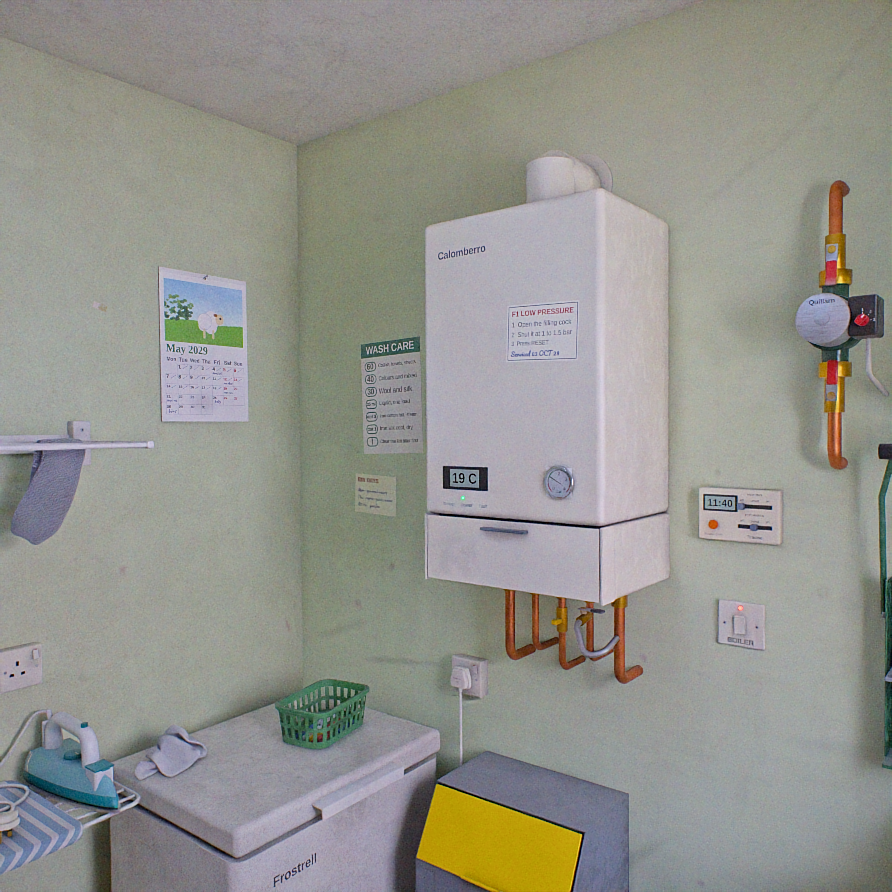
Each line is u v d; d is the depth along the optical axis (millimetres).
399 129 1980
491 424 1458
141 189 1851
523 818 1529
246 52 1675
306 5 1491
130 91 1827
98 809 1482
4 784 1552
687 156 1514
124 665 1828
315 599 2223
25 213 1643
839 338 1227
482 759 1779
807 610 1397
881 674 1325
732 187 1462
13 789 1544
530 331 1399
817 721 1391
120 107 1807
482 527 1459
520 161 1755
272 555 2171
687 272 1520
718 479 1491
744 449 1459
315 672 2230
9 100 1616
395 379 2008
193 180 1962
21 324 1639
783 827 1432
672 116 1531
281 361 2190
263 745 1770
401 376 1995
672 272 1539
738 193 1455
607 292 1323
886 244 1305
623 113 1596
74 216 1725
